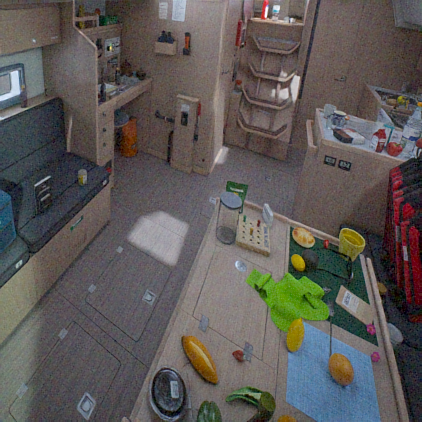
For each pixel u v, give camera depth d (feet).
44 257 5.664
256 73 11.769
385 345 2.927
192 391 2.594
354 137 5.867
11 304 5.034
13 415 4.139
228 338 3.030
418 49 9.175
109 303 5.851
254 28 12.636
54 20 7.032
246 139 11.644
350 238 4.080
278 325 3.152
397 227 4.399
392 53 9.617
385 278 4.703
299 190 7.927
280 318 3.223
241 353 2.785
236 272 3.784
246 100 12.069
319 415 2.420
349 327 3.131
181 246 7.274
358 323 3.170
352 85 10.539
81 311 5.669
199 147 10.004
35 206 6.057
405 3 8.607
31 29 6.448
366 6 9.718
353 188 5.808
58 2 7.092
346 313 3.280
